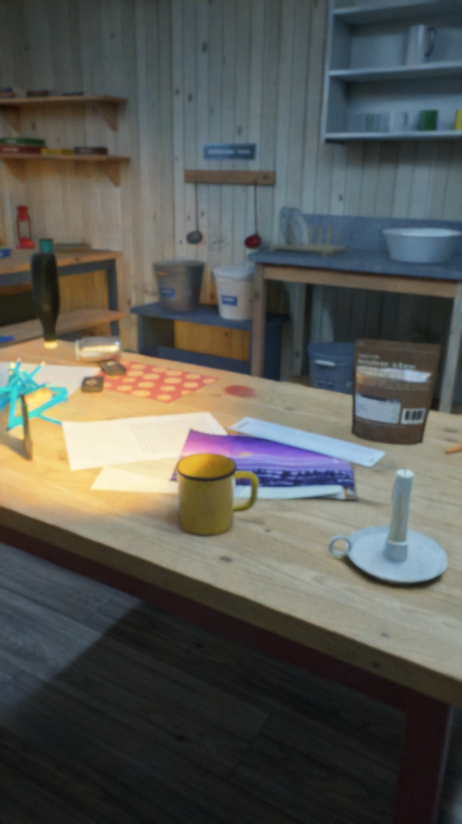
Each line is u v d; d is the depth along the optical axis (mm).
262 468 1083
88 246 4099
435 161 3085
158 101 3753
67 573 2053
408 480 782
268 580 787
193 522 875
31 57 4129
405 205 3211
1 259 3589
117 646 1741
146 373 1593
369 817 1298
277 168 3497
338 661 760
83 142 4112
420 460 1132
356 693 1601
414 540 869
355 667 750
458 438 1233
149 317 3876
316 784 1363
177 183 3844
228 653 1723
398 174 3193
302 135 3376
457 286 2643
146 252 4107
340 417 1328
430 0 2682
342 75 2965
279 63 3339
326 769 1397
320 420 1310
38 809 1302
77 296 4532
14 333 3226
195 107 3643
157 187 3924
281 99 3379
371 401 1184
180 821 1282
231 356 4011
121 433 1218
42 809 1302
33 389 1221
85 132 4090
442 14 2879
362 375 1181
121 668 1665
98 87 3936
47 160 4305
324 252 3167
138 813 1296
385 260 2897
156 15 3606
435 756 718
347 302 3511
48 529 912
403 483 784
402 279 2758
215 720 1514
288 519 928
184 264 3667
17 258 3646
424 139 3082
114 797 1327
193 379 1555
